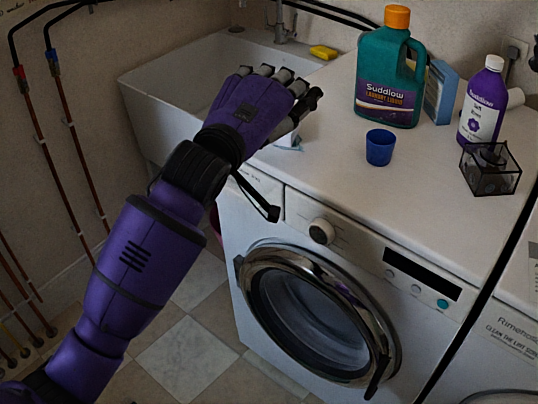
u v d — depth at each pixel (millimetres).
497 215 829
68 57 1377
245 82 824
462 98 1160
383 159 929
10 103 1280
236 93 811
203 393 1569
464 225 814
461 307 783
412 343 960
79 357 610
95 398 627
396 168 942
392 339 983
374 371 1039
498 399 812
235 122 774
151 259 622
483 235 793
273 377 1614
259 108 800
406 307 907
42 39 1266
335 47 1610
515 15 1078
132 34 1537
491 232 797
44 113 1404
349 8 1467
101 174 1730
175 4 1616
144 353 1695
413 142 1009
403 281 860
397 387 1111
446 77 965
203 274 1986
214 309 1849
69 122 1441
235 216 1178
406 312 916
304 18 1624
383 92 1004
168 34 1666
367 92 1028
